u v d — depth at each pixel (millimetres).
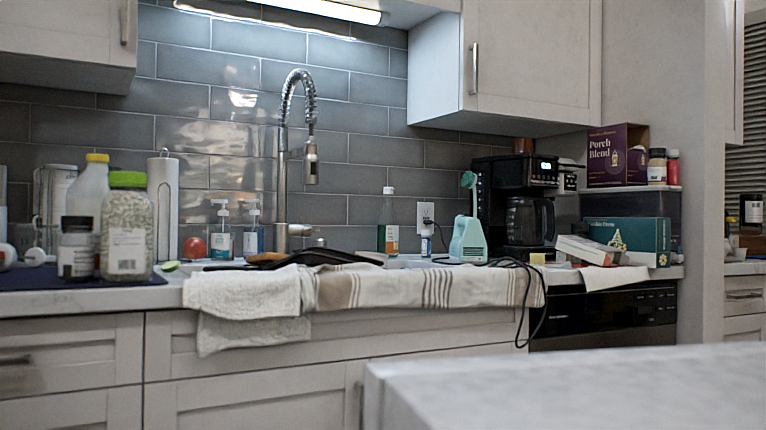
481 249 1635
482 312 1401
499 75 1811
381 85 1977
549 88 1912
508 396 542
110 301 989
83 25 1258
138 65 1610
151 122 1626
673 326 1740
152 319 1038
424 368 645
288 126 1818
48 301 945
